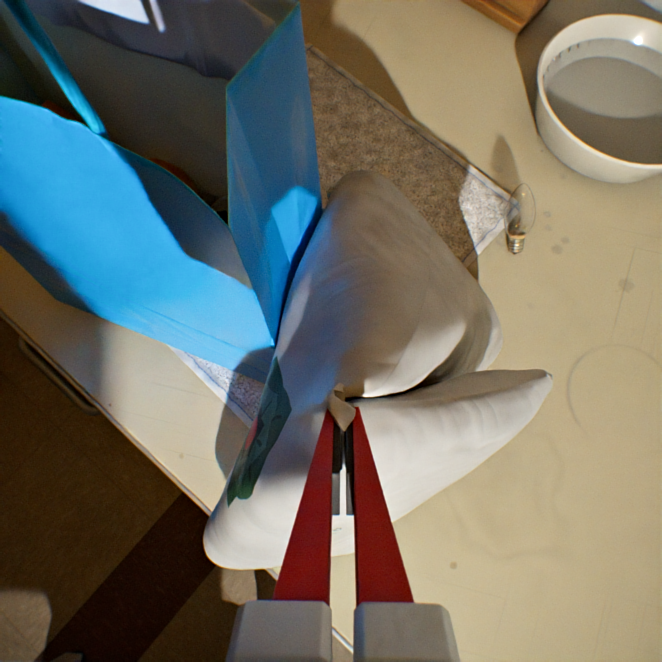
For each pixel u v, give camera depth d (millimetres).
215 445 330
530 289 370
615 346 358
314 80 422
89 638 952
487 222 382
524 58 440
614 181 393
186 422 334
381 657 71
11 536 1006
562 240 384
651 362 354
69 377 343
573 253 380
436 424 175
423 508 320
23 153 164
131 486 1041
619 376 351
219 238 145
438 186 391
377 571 89
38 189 185
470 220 382
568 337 359
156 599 976
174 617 967
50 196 187
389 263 218
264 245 190
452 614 302
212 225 140
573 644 298
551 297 369
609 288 372
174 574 990
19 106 142
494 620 301
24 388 1100
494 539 315
